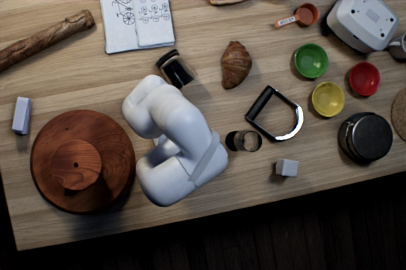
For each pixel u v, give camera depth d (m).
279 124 1.401
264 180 1.394
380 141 1.335
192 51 1.372
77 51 1.330
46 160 1.289
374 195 2.346
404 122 1.443
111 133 1.313
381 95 1.445
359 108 1.434
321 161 1.417
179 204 1.362
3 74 1.303
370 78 1.426
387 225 2.354
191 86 1.370
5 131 1.302
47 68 1.319
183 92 1.367
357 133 1.326
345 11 1.268
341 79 1.428
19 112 1.259
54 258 2.145
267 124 1.397
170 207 1.358
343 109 1.428
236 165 1.384
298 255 2.292
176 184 0.880
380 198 2.350
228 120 1.382
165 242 2.211
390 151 1.446
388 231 2.355
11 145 1.304
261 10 1.399
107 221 1.335
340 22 1.286
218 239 2.243
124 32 1.337
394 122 1.439
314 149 1.414
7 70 1.304
